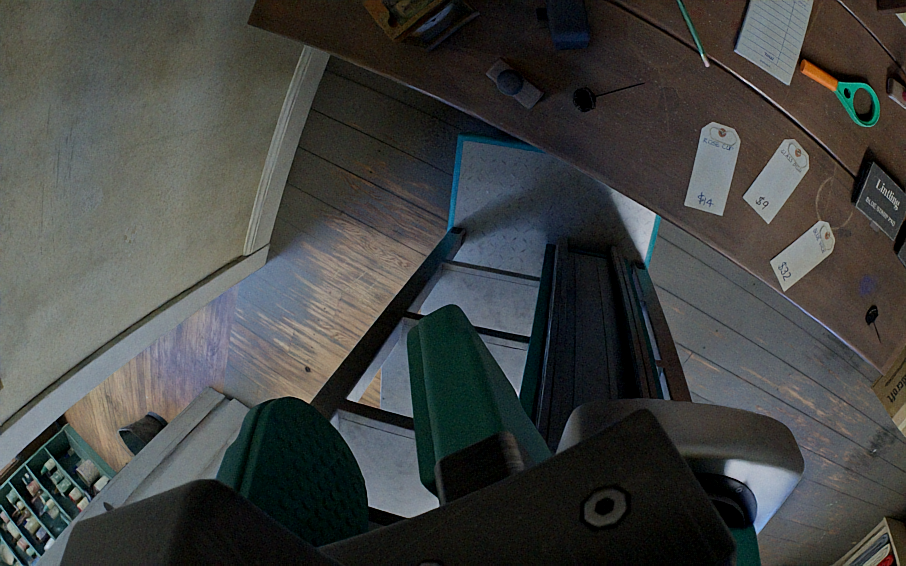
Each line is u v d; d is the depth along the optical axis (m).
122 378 2.236
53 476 2.465
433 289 1.054
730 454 0.208
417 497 0.582
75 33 0.446
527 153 1.151
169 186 0.916
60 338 0.691
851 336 0.513
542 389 0.598
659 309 0.924
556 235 1.208
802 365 1.297
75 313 0.727
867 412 1.278
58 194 0.574
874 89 0.392
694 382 1.415
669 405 0.246
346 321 1.628
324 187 1.466
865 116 0.411
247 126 1.121
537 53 0.503
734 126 0.475
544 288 0.950
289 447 0.091
